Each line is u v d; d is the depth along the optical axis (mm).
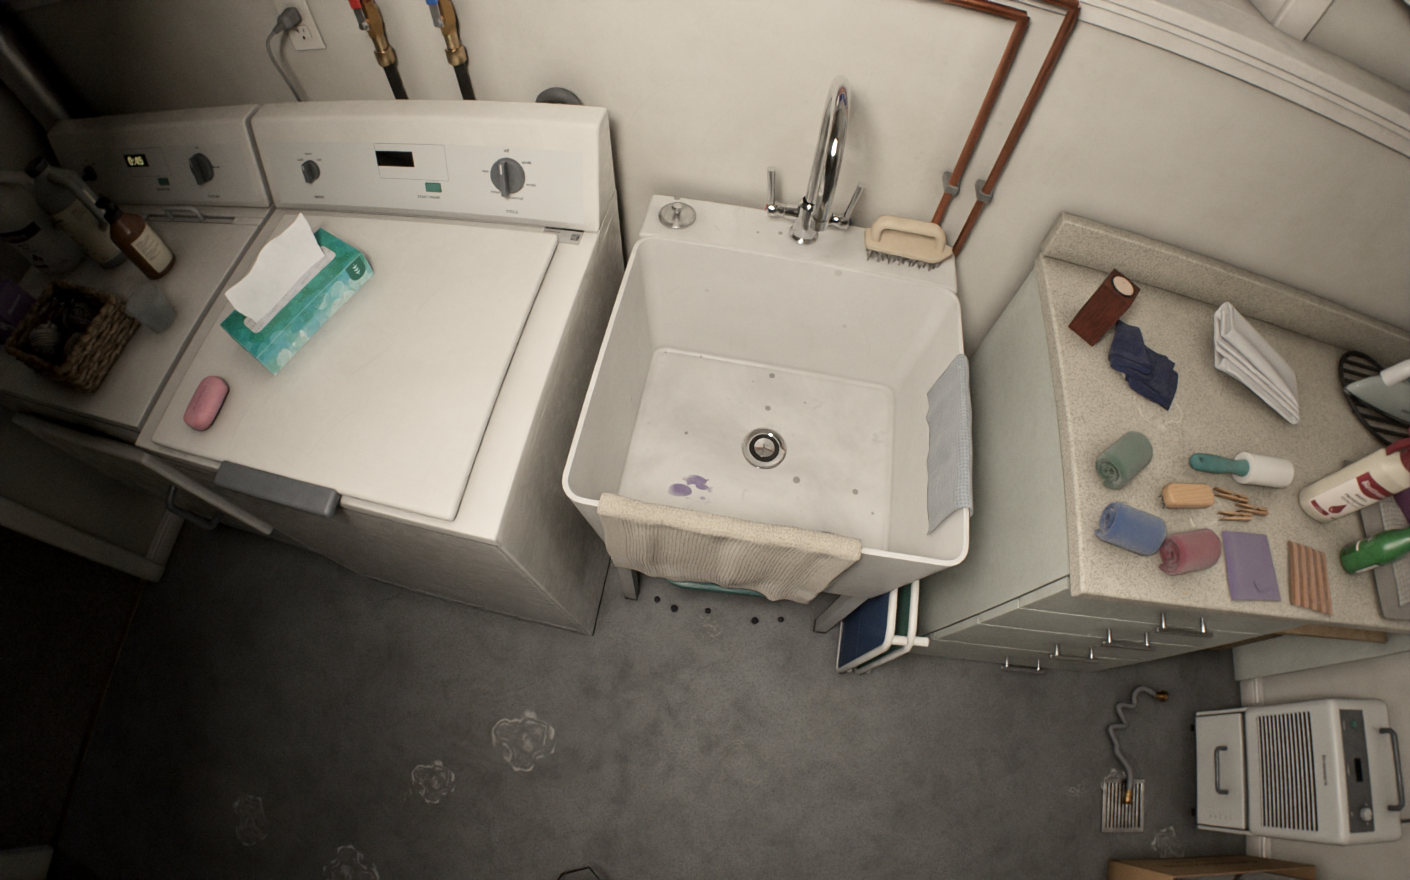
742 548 825
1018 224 977
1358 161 641
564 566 1112
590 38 819
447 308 851
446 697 1457
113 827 1200
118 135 893
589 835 1323
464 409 778
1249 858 1174
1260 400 872
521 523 821
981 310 1200
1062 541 814
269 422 762
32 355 743
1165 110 704
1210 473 803
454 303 856
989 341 1223
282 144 890
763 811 1360
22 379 812
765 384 1256
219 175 944
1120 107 725
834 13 723
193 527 1622
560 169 877
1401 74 571
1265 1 603
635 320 1079
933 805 1362
